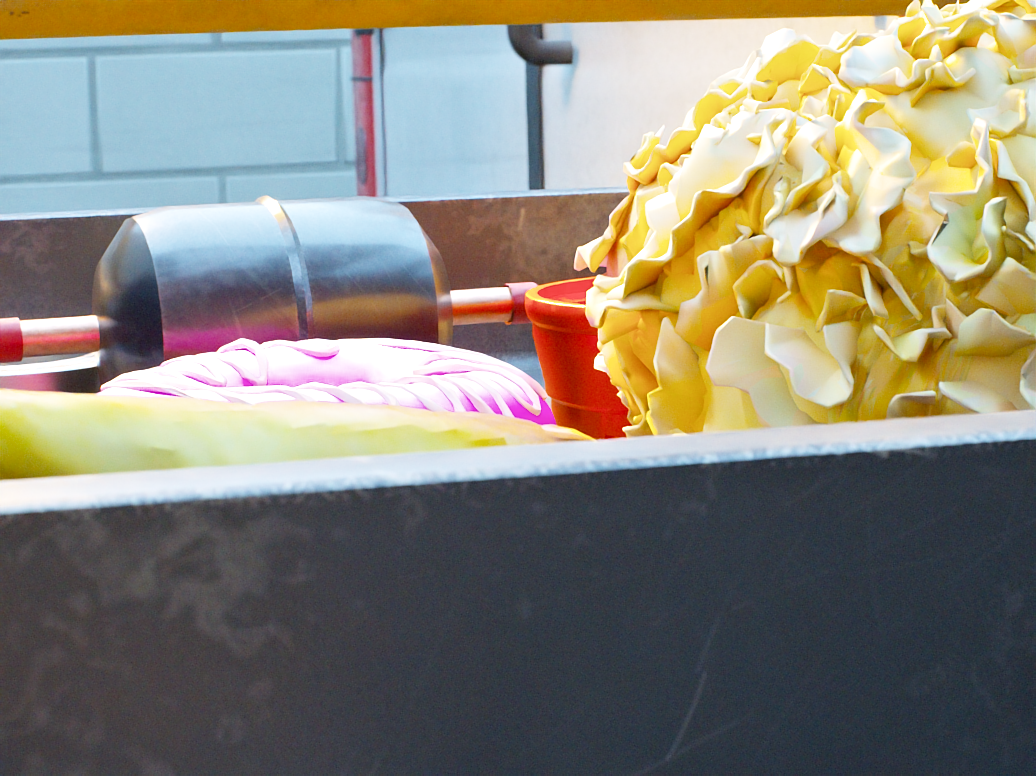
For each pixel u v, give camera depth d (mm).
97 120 3743
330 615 247
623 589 255
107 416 293
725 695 259
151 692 243
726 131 405
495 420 321
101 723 242
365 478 247
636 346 414
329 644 247
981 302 376
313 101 3823
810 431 267
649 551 255
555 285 625
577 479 252
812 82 424
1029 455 265
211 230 597
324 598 246
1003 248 374
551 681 254
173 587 242
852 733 263
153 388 470
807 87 425
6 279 710
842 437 263
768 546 258
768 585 259
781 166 395
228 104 3790
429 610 249
